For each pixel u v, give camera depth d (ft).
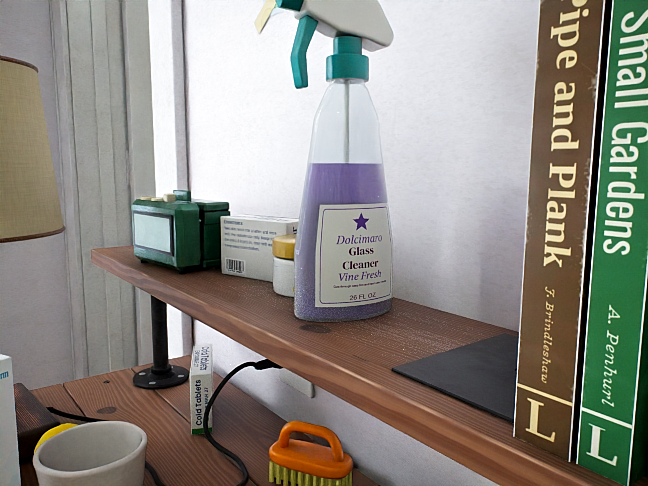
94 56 4.711
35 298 5.025
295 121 2.067
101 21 4.713
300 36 1.261
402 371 1.010
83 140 4.768
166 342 2.539
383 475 1.829
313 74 1.953
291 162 2.111
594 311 0.680
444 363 1.052
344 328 1.295
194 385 2.015
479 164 1.419
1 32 4.627
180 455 1.901
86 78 4.725
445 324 1.333
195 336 2.999
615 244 0.653
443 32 1.477
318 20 1.267
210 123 2.638
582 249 0.682
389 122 1.669
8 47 4.670
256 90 2.273
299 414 2.215
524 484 0.741
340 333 1.257
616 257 0.653
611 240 0.656
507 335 1.228
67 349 5.248
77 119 4.720
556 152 0.699
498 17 1.340
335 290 1.326
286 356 1.199
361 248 1.333
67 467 1.532
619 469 0.672
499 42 1.344
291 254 1.566
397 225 1.678
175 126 2.825
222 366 2.756
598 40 0.646
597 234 0.669
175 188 2.883
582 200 0.677
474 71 1.408
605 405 0.679
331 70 1.312
